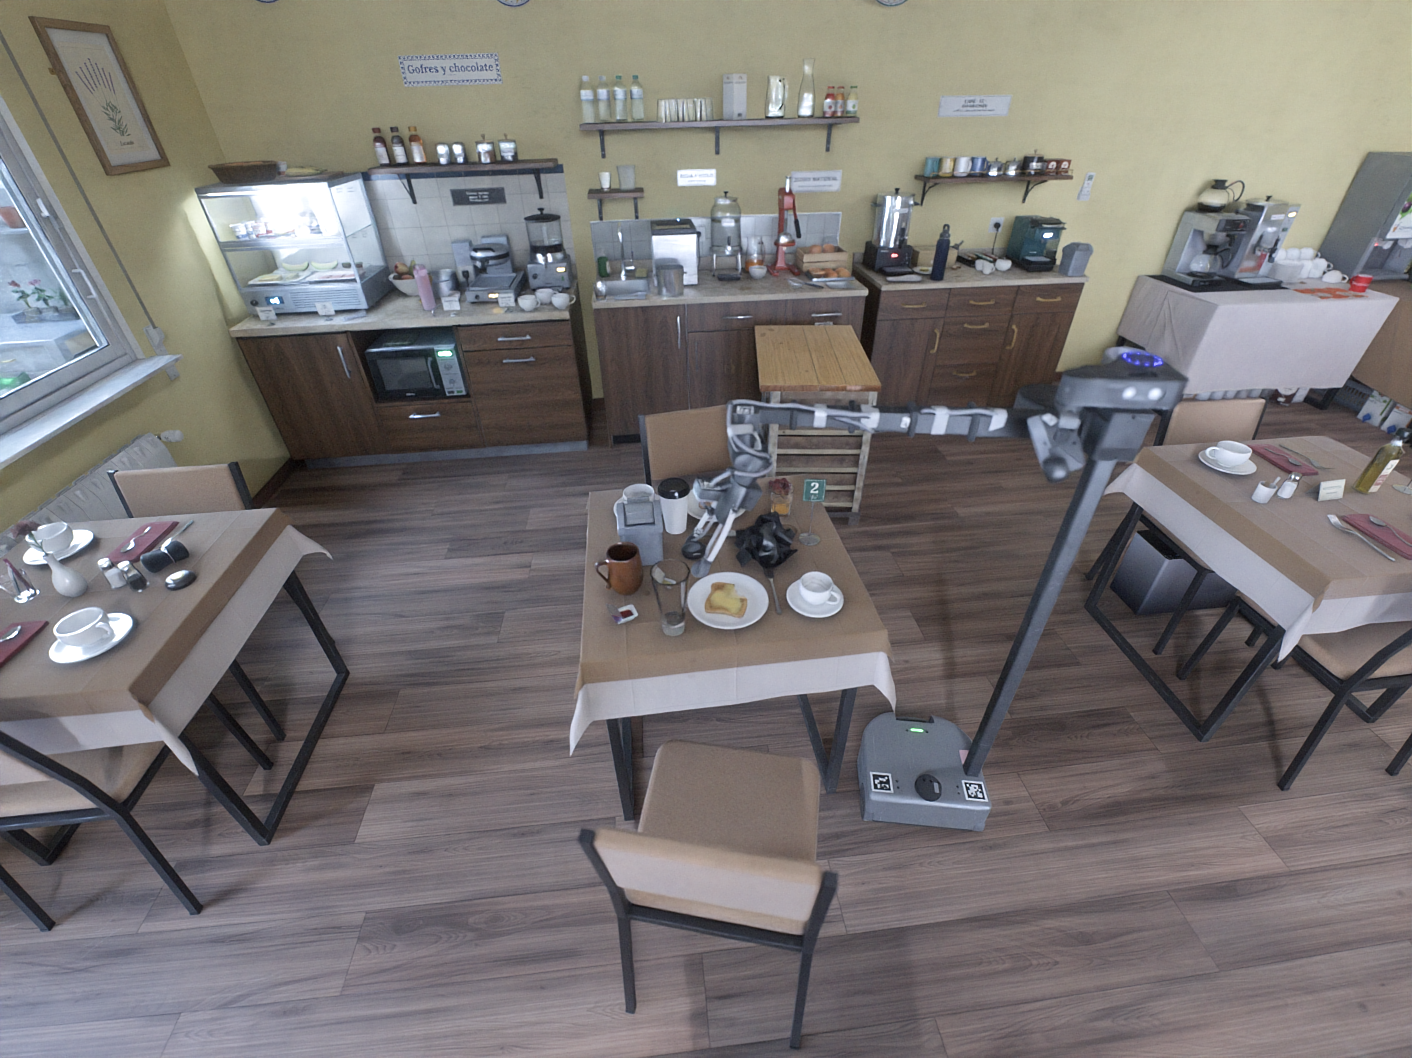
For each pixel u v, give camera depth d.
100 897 1.650
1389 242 3.706
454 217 3.427
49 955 1.533
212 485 1.937
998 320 3.541
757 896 0.978
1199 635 2.374
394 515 3.170
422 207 3.381
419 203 3.368
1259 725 2.032
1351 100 3.535
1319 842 1.710
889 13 3.091
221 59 2.919
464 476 3.483
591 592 1.538
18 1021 1.418
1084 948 1.515
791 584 1.522
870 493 3.256
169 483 1.920
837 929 1.566
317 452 3.453
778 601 1.498
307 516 3.178
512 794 1.889
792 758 1.470
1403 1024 1.364
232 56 2.918
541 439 3.553
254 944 1.555
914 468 3.461
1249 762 1.922
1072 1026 1.387
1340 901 1.582
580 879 1.679
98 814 1.421
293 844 1.768
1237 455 1.912
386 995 1.463
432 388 3.333
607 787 1.904
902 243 3.429
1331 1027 1.366
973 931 1.554
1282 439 2.127
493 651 2.380
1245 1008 1.402
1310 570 1.572
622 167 3.375
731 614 1.437
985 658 2.303
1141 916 1.571
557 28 2.992
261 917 1.607
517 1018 1.423
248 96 3.015
